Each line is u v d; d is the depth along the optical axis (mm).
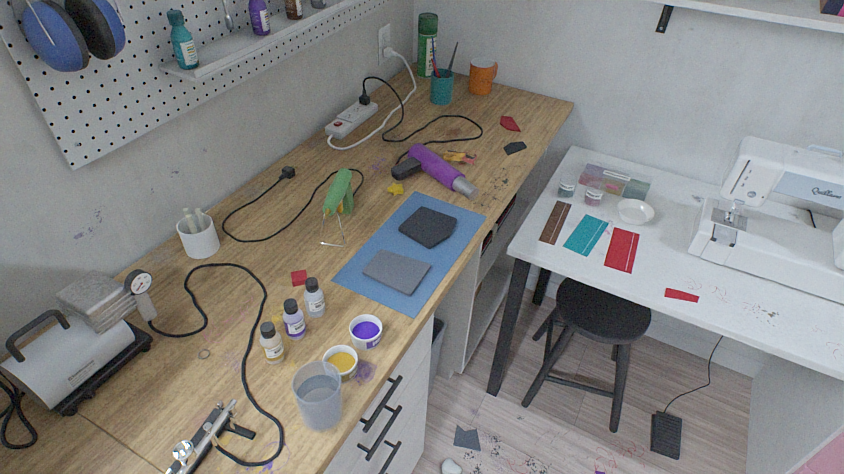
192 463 717
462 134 1509
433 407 1842
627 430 1800
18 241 881
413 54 1879
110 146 941
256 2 1049
